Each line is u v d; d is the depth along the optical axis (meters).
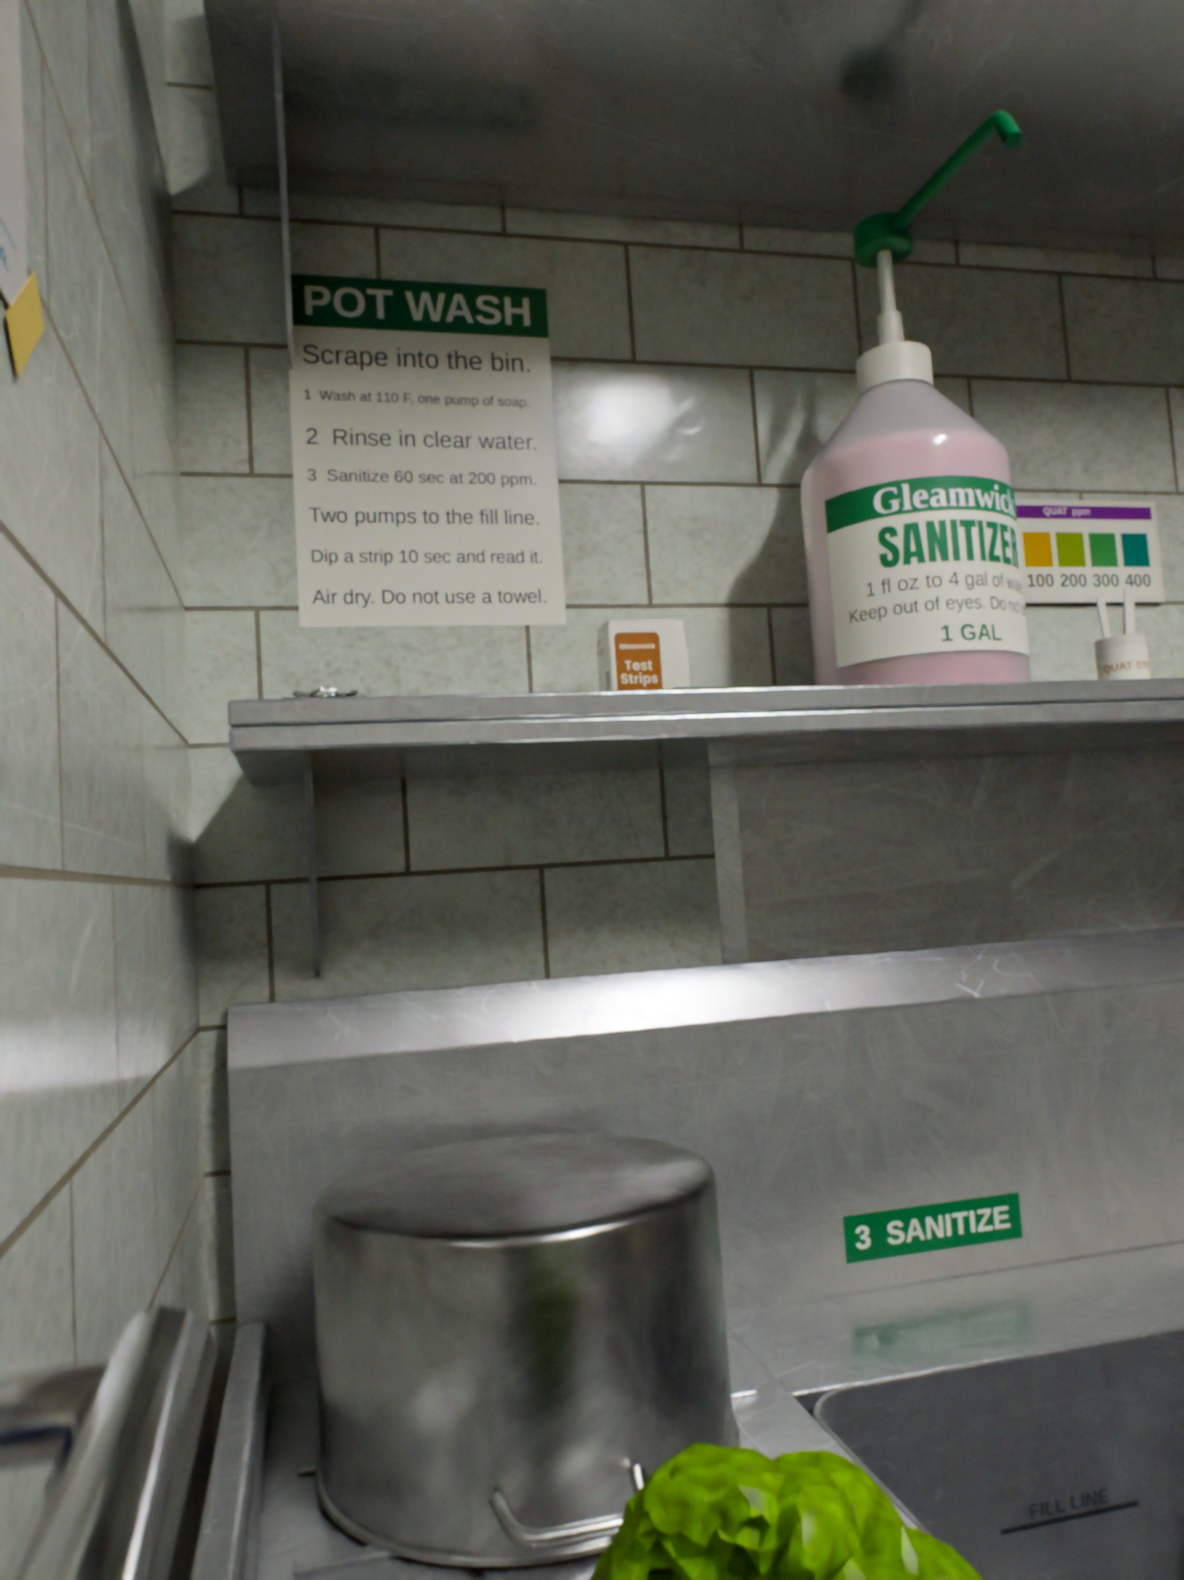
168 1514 0.126
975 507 0.794
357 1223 0.605
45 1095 0.363
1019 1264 0.914
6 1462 0.153
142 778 0.598
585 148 0.855
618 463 0.930
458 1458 0.561
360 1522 0.586
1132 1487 0.760
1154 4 0.744
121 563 0.559
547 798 0.892
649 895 0.903
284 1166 0.796
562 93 0.794
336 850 0.853
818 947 0.931
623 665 0.822
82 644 0.454
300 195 0.891
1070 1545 0.746
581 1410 0.565
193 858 0.829
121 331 0.591
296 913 0.842
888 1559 0.353
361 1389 0.588
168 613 0.742
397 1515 0.571
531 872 0.884
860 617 0.805
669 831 0.912
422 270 0.908
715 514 0.945
